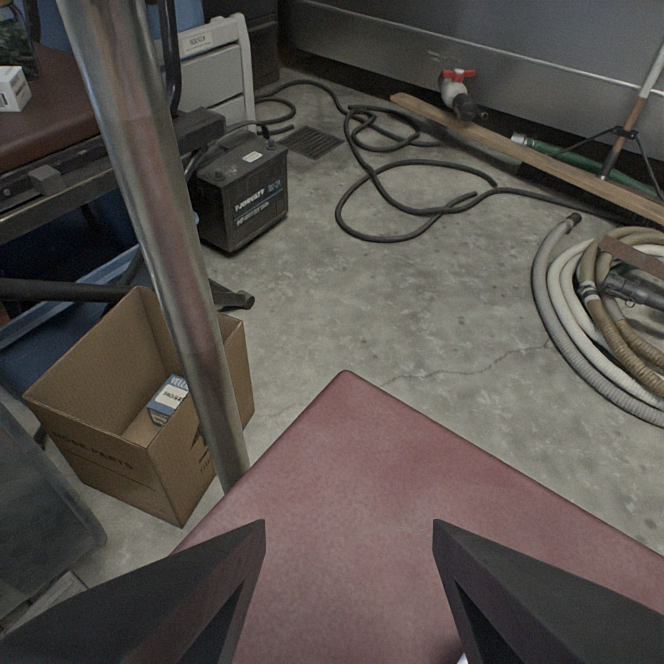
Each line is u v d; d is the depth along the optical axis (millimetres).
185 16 1230
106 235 1371
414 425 290
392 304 1281
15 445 477
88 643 68
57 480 511
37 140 746
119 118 165
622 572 238
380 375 1121
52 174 722
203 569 97
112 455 743
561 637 69
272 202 1379
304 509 253
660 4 1368
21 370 898
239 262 1370
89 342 817
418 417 294
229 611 111
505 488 265
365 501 257
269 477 264
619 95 1545
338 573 233
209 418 300
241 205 1273
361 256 1411
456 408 1068
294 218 1524
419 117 2053
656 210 1432
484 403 1080
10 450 475
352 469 269
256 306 1255
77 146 799
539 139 1962
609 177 1727
